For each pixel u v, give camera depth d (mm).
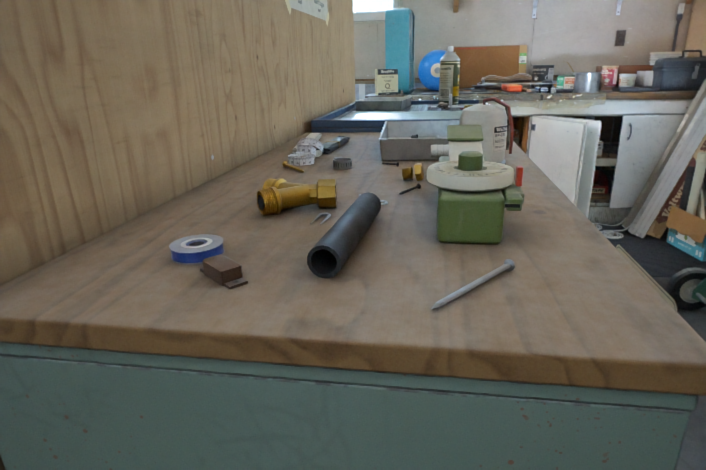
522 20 3715
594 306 292
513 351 249
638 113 3029
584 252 375
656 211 2933
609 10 3598
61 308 306
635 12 3576
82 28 419
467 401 267
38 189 379
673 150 2913
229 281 334
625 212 3245
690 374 236
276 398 288
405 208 503
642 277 329
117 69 467
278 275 347
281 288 326
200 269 357
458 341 258
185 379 294
